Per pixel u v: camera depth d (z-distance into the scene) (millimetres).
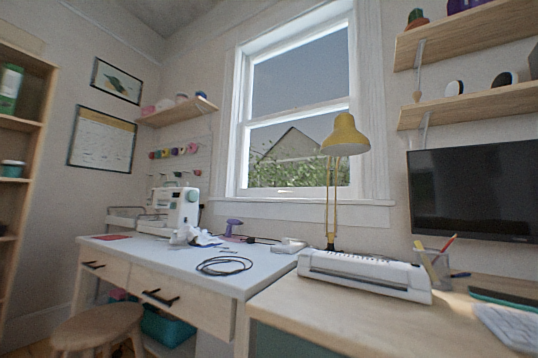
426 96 843
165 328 1005
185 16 1856
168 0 1713
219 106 1517
